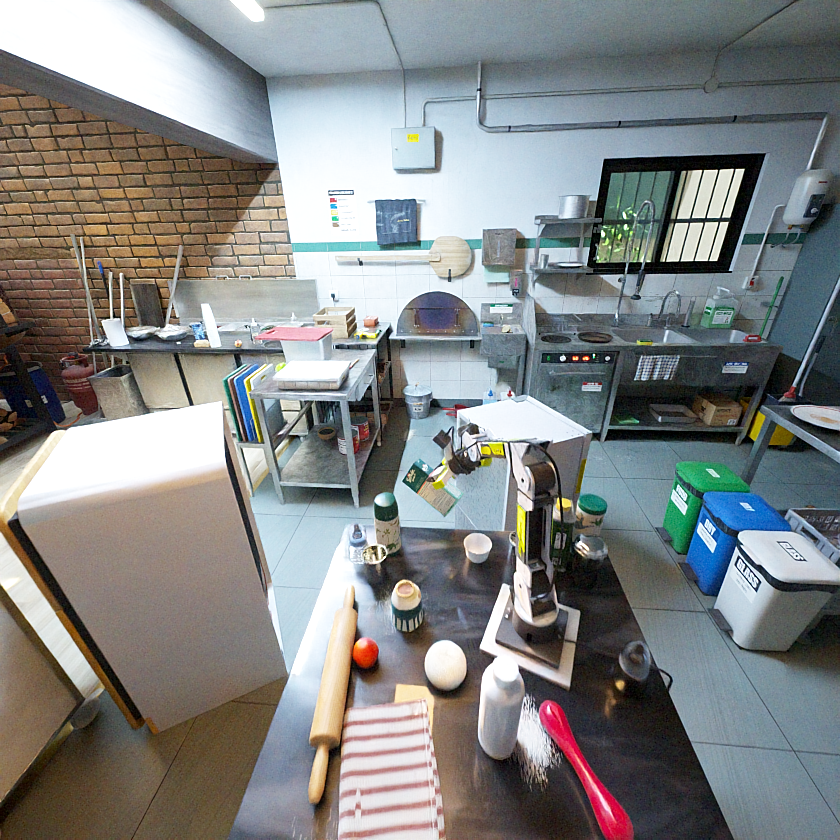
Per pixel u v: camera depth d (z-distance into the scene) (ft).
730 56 8.818
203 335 10.979
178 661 4.624
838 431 5.686
